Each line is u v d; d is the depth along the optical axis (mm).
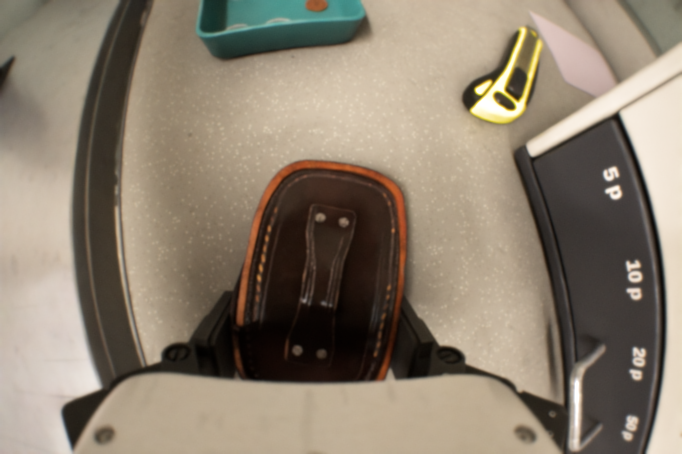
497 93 163
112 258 143
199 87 147
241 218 139
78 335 93
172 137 139
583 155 114
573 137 124
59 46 113
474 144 174
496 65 198
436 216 159
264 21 161
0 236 84
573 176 124
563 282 148
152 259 126
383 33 181
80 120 114
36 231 95
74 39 118
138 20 180
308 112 157
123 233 124
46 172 102
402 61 178
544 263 169
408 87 173
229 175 142
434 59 184
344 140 157
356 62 170
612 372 105
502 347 152
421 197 159
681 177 61
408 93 172
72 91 113
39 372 78
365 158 157
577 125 114
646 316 85
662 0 119
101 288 124
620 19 210
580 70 235
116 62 154
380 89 169
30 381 73
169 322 122
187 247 131
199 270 130
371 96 166
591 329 124
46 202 100
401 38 183
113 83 154
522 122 189
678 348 62
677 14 107
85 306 103
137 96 139
